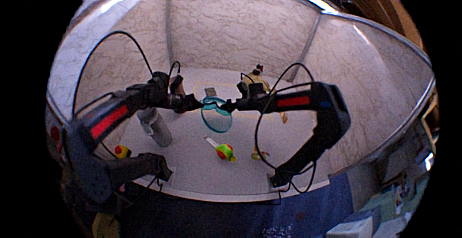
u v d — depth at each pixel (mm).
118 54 268
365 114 336
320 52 653
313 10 515
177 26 633
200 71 933
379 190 993
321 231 728
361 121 360
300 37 744
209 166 442
